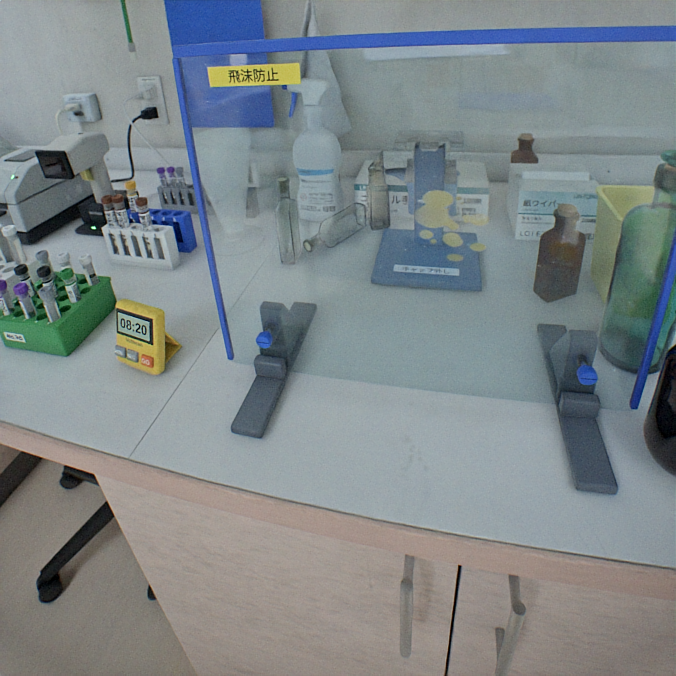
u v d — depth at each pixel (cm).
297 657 50.8
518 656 38.7
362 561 38.1
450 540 29.3
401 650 36.7
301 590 43.2
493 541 28.9
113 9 97.8
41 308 51.6
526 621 36.1
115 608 87.0
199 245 72.4
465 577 35.4
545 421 37.6
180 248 70.3
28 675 76.1
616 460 33.4
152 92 101.2
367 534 31.2
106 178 79.3
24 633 82.5
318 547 38.9
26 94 113.2
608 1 74.2
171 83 101.1
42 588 86.8
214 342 50.4
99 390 44.0
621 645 34.4
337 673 49.9
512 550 28.3
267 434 38.5
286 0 87.9
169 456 36.7
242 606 48.4
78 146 70.5
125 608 87.0
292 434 38.4
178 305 57.4
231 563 44.5
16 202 71.8
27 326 47.9
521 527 29.5
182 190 82.5
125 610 86.7
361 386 43.2
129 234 64.9
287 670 53.4
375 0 83.9
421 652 42.7
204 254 69.5
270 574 43.4
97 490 112.6
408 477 33.9
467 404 40.1
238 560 43.9
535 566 28.2
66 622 84.5
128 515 46.2
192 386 44.2
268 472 35.0
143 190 97.2
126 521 47.0
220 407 41.6
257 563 43.1
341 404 41.3
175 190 83.0
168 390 43.8
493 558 28.9
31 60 108.8
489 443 36.1
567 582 28.1
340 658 47.9
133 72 102.6
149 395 43.3
